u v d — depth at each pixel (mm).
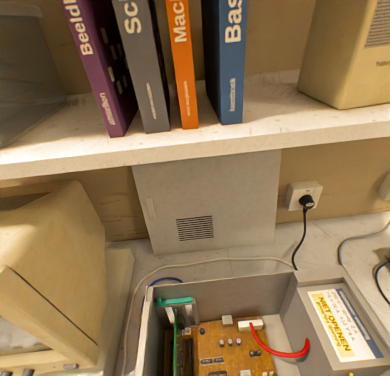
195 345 467
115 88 233
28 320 258
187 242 649
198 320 475
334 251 626
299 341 404
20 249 260
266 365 430
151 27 186
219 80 222
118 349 483
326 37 246
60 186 455
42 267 287
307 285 389
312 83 282
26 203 351
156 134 243
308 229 696
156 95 220
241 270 605
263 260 624
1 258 242
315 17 257
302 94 308
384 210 727
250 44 411
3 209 332
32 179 561
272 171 552
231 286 414
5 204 366
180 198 576
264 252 644
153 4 253
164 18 378
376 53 216
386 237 647
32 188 463
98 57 197
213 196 578
